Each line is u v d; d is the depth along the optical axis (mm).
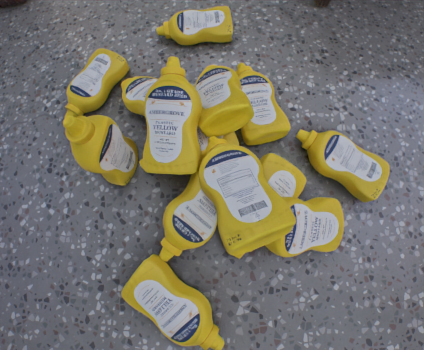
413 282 362
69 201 430
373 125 455
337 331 347
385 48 517
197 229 358
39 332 360
